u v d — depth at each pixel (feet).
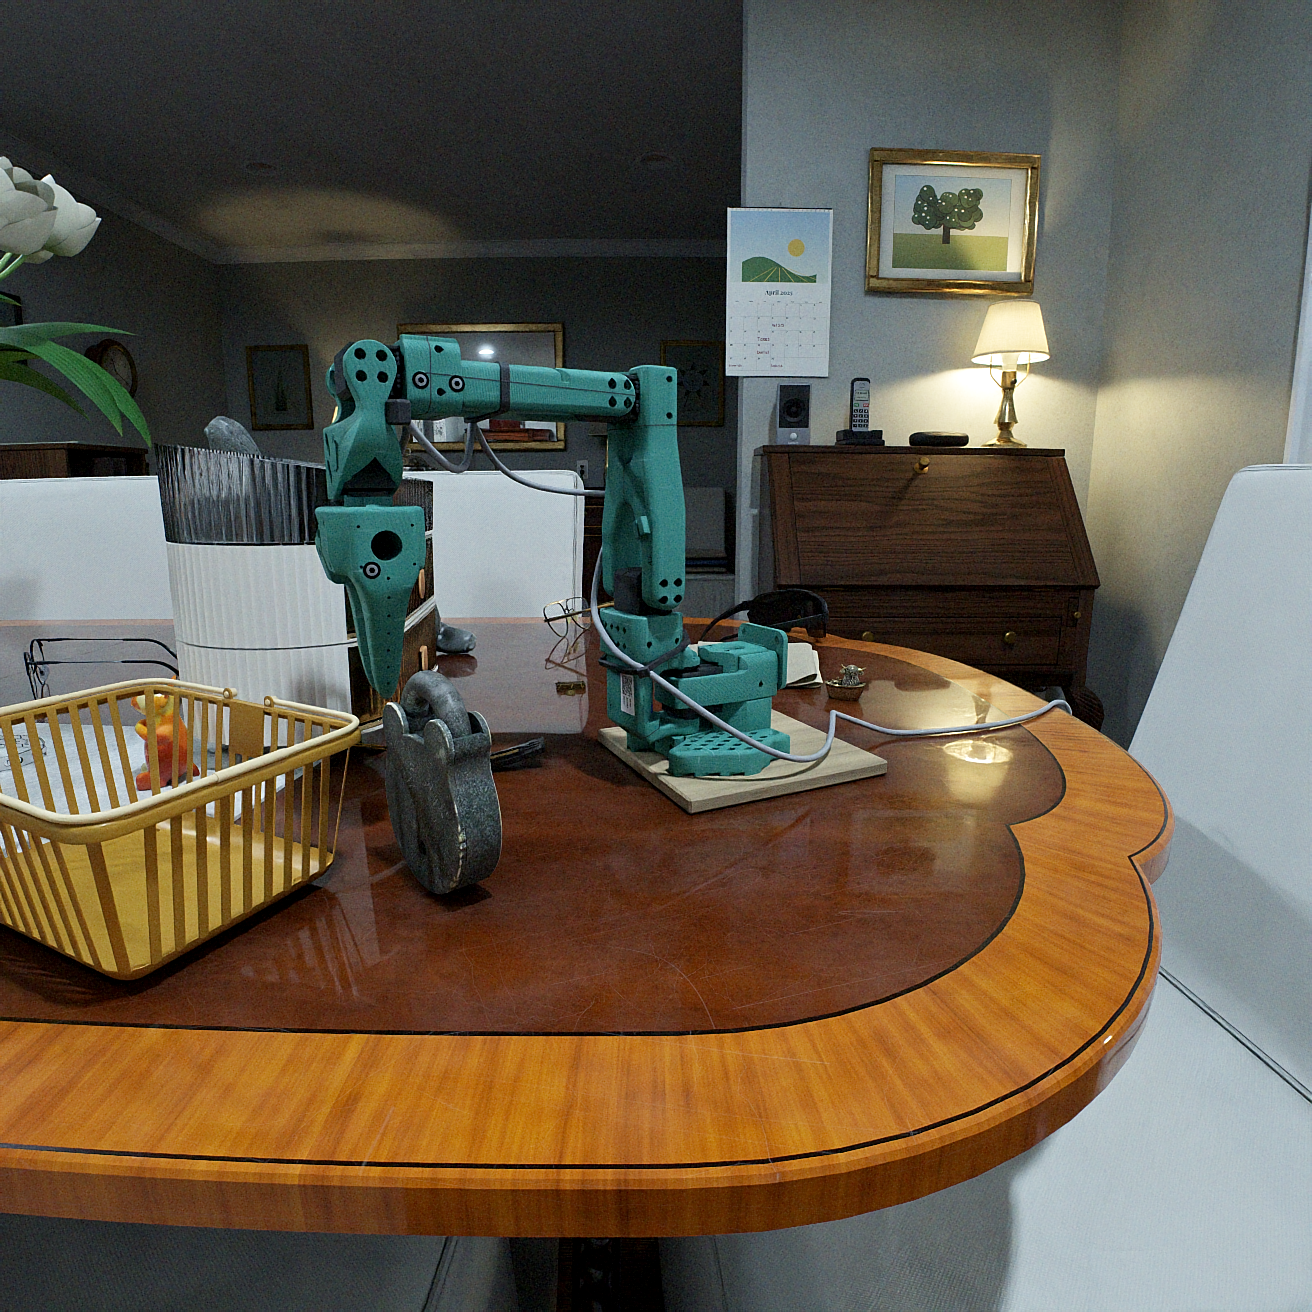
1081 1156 1.695
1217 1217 1.521
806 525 5.932
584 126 10.108
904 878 1.234
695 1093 0.785
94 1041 0.838
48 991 0.922
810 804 1.533
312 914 1.121
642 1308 2.846
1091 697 5.902
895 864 1.281
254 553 1.550
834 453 6.286
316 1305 1.361
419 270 15.128
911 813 1.487
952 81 6.264
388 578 1.216
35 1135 0.703
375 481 1.247
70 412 11.178
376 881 1.222
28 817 0.828
